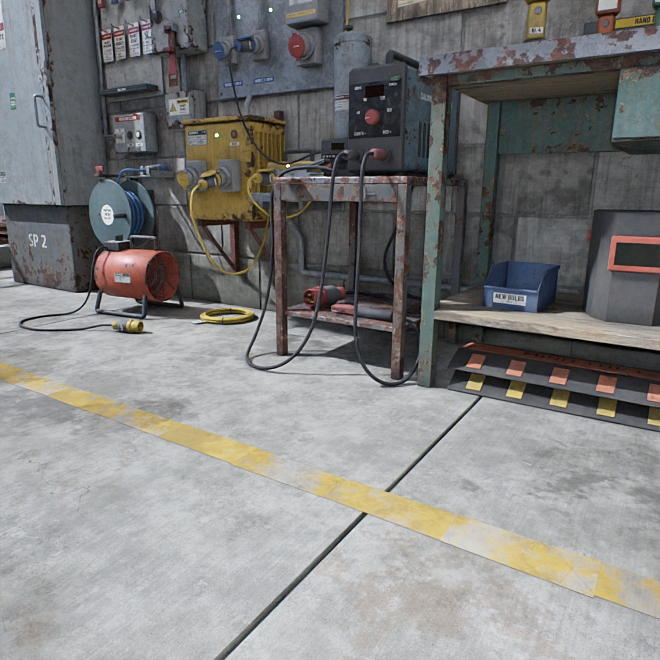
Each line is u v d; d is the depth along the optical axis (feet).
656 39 3.439
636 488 3.300
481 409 4.490
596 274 4.484
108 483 3.314
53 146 8.636
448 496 3.202
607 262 4.355
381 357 5.878
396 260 4.914
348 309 5.544
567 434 4.034
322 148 5.956
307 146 7.162
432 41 5.999
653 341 3.895
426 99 5.196
